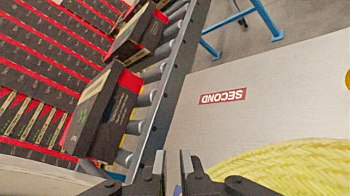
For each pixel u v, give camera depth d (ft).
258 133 0.723
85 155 1.464
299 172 0.485
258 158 0.634
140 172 1.402
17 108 6.214
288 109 0.668
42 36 8.108
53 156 6.696
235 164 0.698
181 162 0.350
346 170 0.421
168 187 0.970
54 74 8.351
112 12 10.703
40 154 6.413
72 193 0.806
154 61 2.279
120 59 2.528
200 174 0.285
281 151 0.589
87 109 1.704
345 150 0.462
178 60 1.792
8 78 6.028
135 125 1.653
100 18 10.163
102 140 1.600
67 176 0.826
